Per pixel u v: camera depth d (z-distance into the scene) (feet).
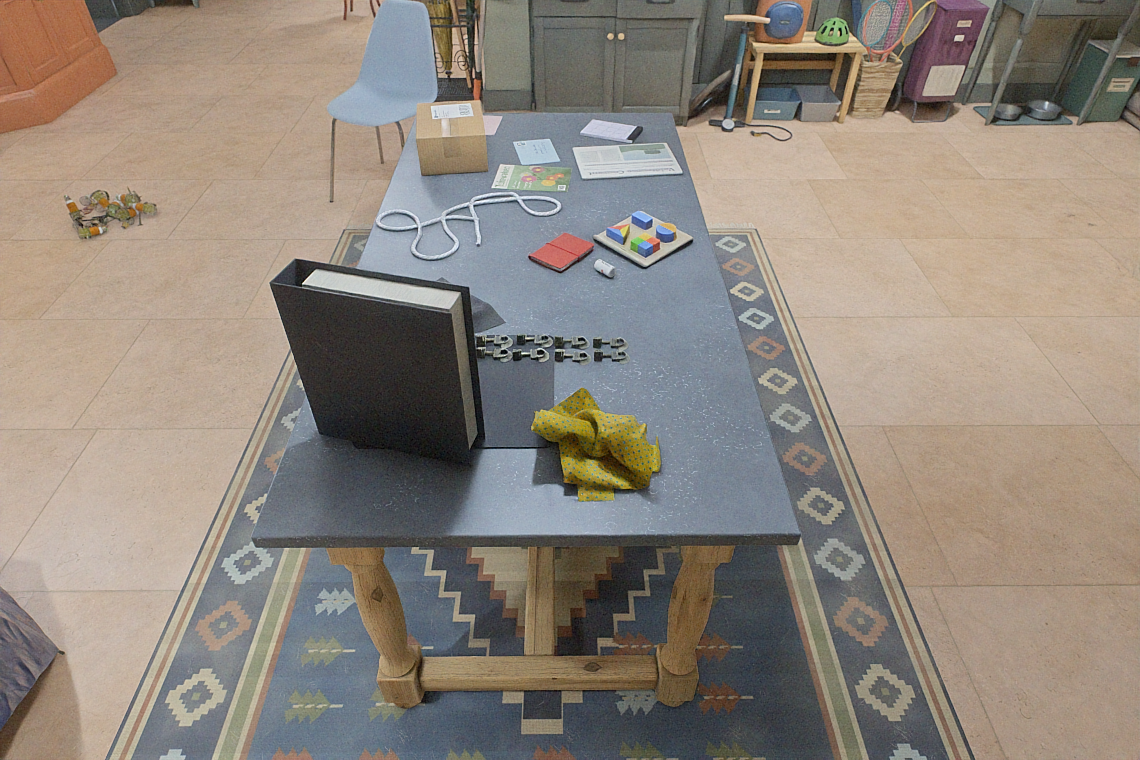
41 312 9.256
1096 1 12.351
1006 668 5.701
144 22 19.043
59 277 9.869
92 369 8.411
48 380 8.262
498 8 13.263
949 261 10.244
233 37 18.078
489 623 5.962
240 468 7.238
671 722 5.360
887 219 11.156
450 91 14.572
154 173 12.289
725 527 3.608
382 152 12.420
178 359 8.553
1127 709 5.460
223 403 7.981
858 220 11.130
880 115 14.196
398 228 5.793
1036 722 5.385
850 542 6.583
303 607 6.068
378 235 5.763
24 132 13.581
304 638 5.857
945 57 13.235
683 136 13.529
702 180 12.148
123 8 19.282
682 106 13.528
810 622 5.978
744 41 12.830
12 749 5.219
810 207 11.442
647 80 13.225
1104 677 5.648
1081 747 5.251
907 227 10.971
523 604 6.096
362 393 3.729
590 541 3.596
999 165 12.621
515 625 5.949
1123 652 5.805
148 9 19.990
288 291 3.383
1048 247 10.540
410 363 3.480
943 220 11.137
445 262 5.463
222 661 5.708
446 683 5.221
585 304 5.055
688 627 4.635
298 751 5.197
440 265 5.431
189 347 8.725
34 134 13.512
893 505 6.929
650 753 5.194
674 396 4.338
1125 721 5.392
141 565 6.396
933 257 10.323
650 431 4.115
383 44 11.031
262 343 8.787
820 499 6.959
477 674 5.198
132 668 5.681
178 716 5.382
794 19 12.854
